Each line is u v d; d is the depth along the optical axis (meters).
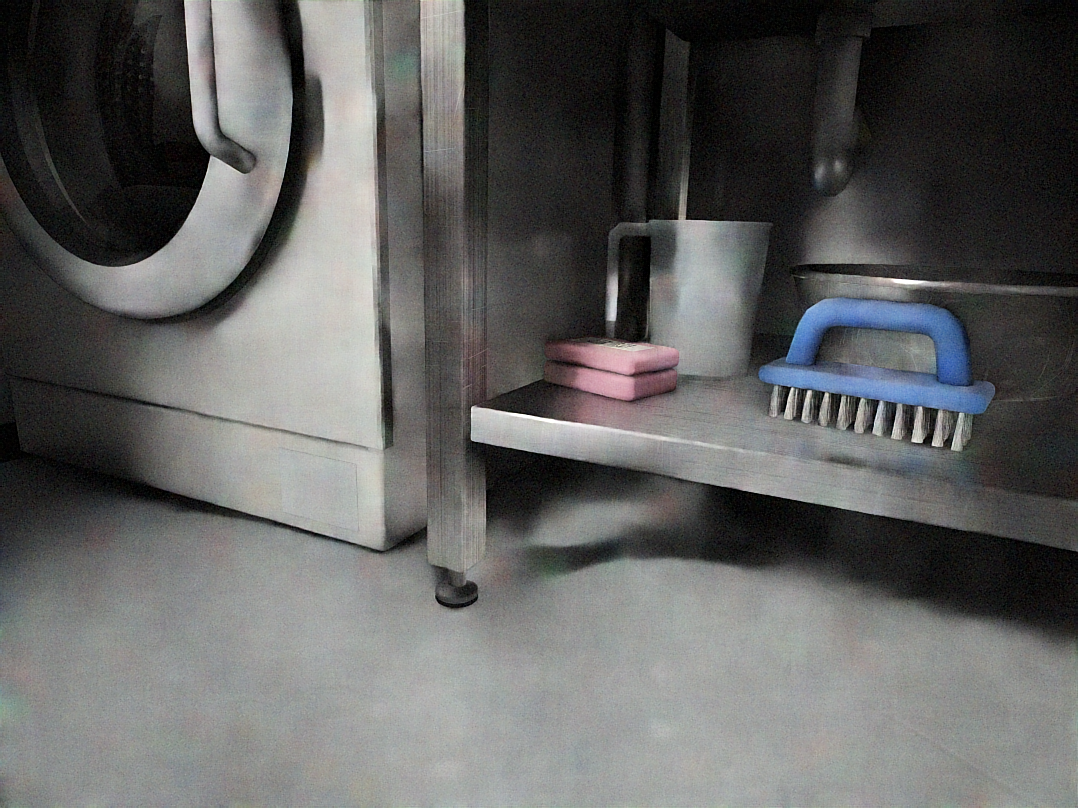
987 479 0.441
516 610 0.624
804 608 0.640
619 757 0.456
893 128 0.958
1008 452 0.497
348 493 0.694
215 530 0.766
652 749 0.463
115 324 0.800
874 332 0.668
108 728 0.470
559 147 0.903
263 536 0.755
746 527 0.809
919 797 0.430
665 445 0.513
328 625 0.594
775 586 0.678
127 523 0.778
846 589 0.675
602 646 0.575
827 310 0.545
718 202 1.079
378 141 0.606
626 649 0.571
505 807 0.415
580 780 0.436
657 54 1.074
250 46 0.583
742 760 0.456
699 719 0.493
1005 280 0.837
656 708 0.503
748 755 0.460
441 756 0.453
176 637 0.572
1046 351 0.616
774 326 1.079
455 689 0.518
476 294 0.570
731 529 0.802
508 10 0.757
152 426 0.811
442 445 0.592
